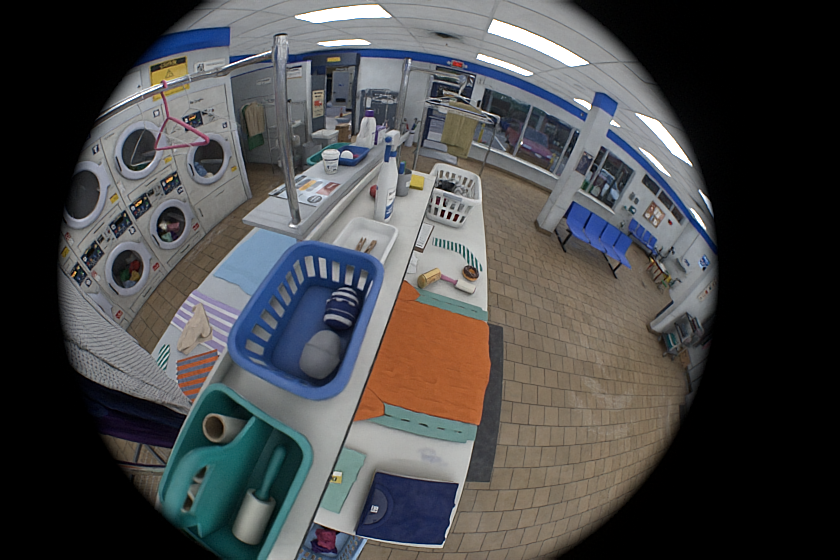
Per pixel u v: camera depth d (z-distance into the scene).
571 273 2.809
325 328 0.445
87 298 0.208
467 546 0.671
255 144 3.469
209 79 1.338
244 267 1.063
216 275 0.998
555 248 3.199
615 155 3.445
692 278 1.190
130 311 1.358
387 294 0.529
